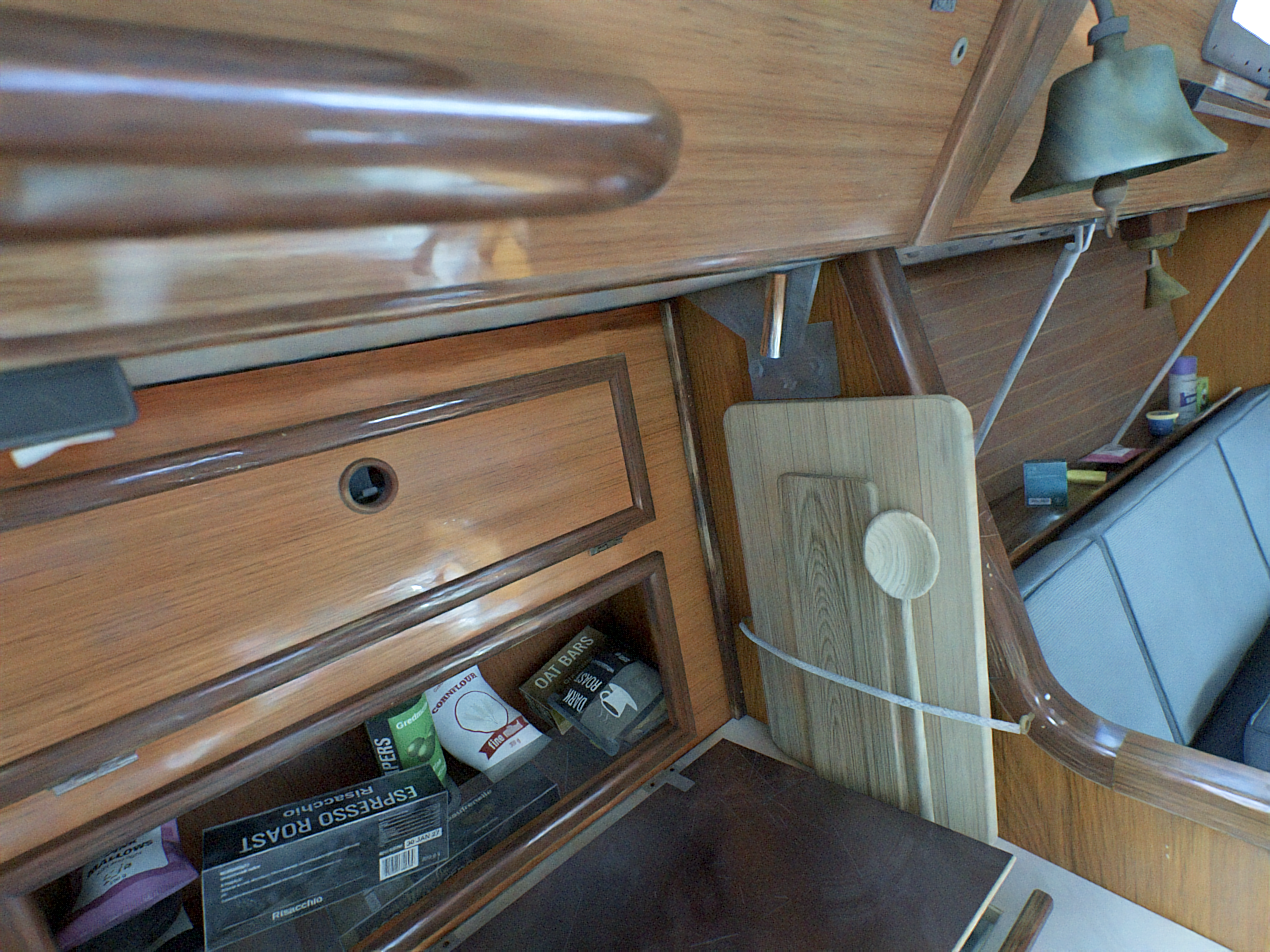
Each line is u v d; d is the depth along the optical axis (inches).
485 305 11.26
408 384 20.19
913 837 20.50
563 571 24.32
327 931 22.69
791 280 20.69
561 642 36.28
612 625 38.45
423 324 13.92
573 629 36.80
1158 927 18.08
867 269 19.21
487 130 5.78
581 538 23.80
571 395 23.44
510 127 5.91
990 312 63.80
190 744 17.13
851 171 15.51
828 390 21.44
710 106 11.66
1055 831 20.23
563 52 9.37
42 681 14.80
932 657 20.52
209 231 4.88
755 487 24.58
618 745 27.64
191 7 6.62
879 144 15.63
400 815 22.03
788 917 18.86
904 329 19.19
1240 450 62.48
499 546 21.99
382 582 19.56
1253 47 29.67
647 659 31.15
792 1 11.53
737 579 28.72
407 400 19.58
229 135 4.57
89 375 7.94
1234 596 54.71
